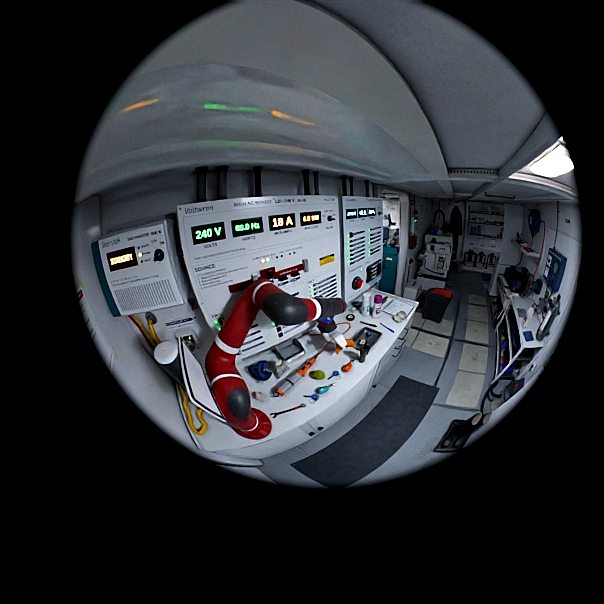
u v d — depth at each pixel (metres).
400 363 1.256
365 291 1.256
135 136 0.088
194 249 0.429
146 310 0.236
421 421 0.416
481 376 0.525
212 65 0.069
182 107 0.120
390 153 0.536
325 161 0.622
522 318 0.476
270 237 0.646
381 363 0.822
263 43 0.053
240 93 0.156
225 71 0.093
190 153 0.281
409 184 1.369
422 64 0.088
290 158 0.515
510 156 0.218
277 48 0.066
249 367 0.608
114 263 0.146
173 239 0.397
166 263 0.319
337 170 0.715
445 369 0.926
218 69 0.082
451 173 0.603
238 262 0.555
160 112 0.092
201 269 0.450
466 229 3.275
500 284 1.357
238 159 0.397
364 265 1.181
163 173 0.347
